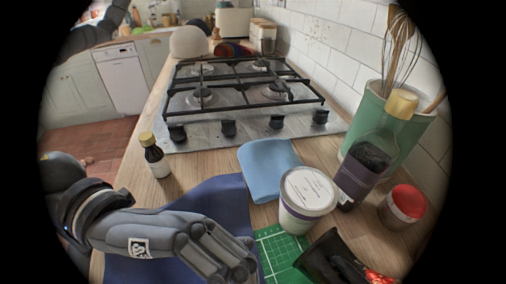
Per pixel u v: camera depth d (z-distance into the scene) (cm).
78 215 13.4
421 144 31.8
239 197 29.6
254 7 129.3
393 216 25.0
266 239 26.0
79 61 153.4
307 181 22.6
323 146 41.3
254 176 31.3
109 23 58.3
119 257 22.8
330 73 58.7
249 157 33.7
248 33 119.4
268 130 44.7
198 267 11.7
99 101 185.6
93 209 13.9
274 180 30.6
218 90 60.8
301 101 51.2
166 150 39.4
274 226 27.5
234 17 111.5
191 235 13.8
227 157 38.7
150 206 30.1
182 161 37.8
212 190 29.2
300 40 74.7
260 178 30.8
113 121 206.7
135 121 205.9
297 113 50.4
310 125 46.2
